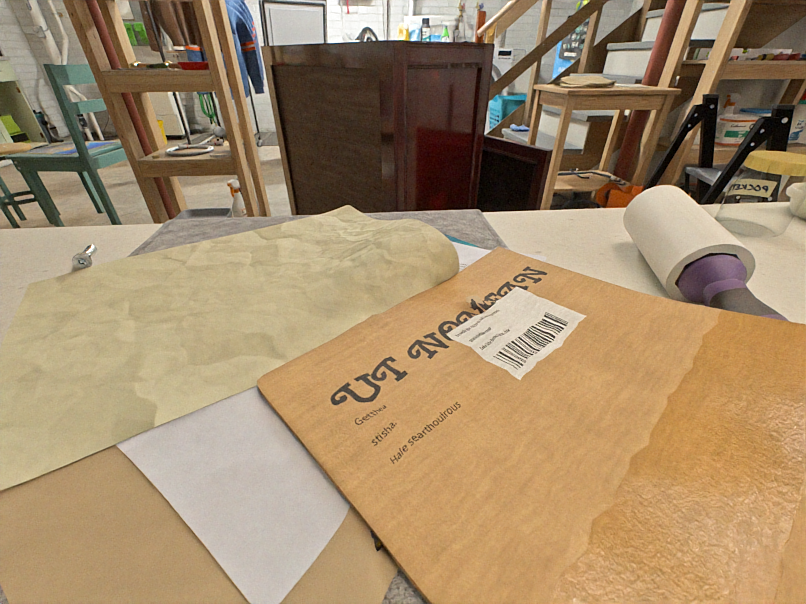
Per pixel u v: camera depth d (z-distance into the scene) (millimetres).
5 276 294
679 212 273
